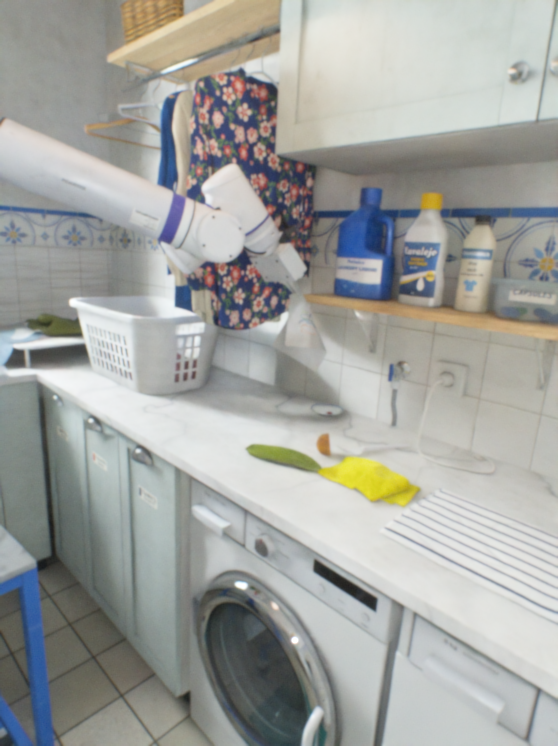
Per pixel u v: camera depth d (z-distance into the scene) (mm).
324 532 857
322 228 1503
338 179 1443
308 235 1494
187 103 1165
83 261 2400
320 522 888
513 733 693
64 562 1919
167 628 1354
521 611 687
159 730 1389
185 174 1204
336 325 1520
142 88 2096
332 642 934
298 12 1040
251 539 1064
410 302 1174
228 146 1209
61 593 1908
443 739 781
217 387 1700
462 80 829
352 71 977
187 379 1627
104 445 1491
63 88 2169
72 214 2312
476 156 1032
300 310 1268
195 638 1321
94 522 1646
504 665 625
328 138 1034
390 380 1325
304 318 1265
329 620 931
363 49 953
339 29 984
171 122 1214
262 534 1019
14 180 797
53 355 2026
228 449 1185
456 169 1190
